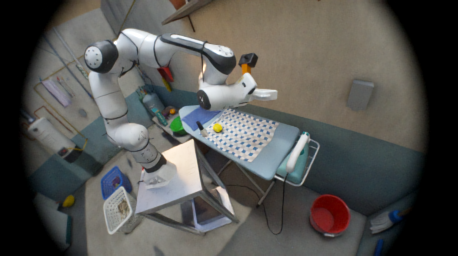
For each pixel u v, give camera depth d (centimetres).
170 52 39.1
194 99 165.7
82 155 224.9
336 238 85.8
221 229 120.8
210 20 73.2
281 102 81.4
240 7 57.0
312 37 47.0
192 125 107.3
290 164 50.4
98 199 191.6
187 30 91.3
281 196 127.5
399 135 42.8
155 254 114.9
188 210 144.3
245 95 46.2
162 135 273.5
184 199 65.0
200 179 68.3
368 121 50.7
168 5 84.2
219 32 75.6
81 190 221.6
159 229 134.7
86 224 158.8
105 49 33.7
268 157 67.2
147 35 38.4
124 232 132.1
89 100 212.8
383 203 67.4
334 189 96.9
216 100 41.2
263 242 102.8
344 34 38.6
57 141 167.4
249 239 107.9
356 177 73.8
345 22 35.9
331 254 79.4
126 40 36.8
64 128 191.8
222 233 117.8
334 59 46.6
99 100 43.2
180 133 171.2
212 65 39.4
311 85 61.2
